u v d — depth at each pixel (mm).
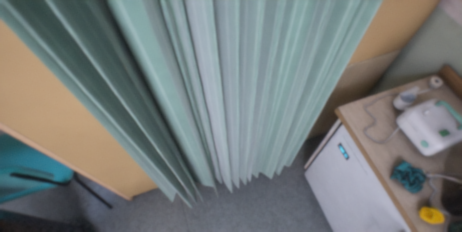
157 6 459
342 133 1126
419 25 1116
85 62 523
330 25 635
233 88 691
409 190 873
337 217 1440
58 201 1732
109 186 1409
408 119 927
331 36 649
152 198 1735
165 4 482
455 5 979
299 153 1879
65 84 544
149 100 690
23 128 813
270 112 892
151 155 869
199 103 844
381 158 937
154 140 763
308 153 1878
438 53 1098
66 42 458
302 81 757
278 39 621
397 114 1025
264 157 1423
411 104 1047
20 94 700
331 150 1269
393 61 1335
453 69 1058
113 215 1685
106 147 1071
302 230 1628
